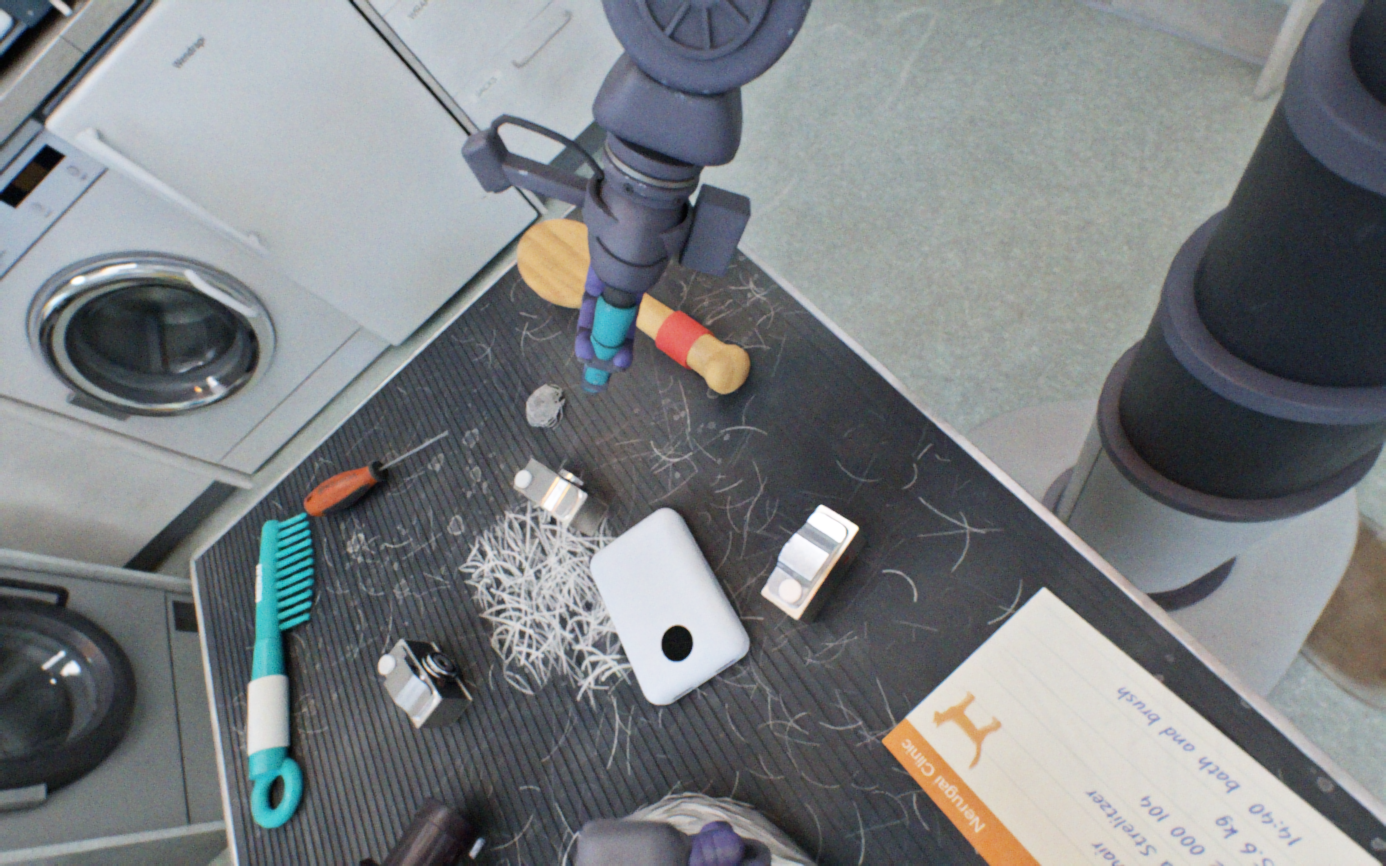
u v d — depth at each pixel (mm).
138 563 1937
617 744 354
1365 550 833
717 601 339
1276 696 820
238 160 1290
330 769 430
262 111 1255
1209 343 322
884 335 1227
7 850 1111
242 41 1168
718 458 391
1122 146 1164
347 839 405
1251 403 315
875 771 298
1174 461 412
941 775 286
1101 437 472
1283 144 235
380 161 1429
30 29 1163
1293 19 966
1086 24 1285
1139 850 250
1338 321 259
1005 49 1345
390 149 1423
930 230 1266
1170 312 335
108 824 1252
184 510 1894
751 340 412
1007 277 1166
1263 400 308
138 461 1663
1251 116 1088
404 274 1644
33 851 1113
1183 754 255
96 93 1115
